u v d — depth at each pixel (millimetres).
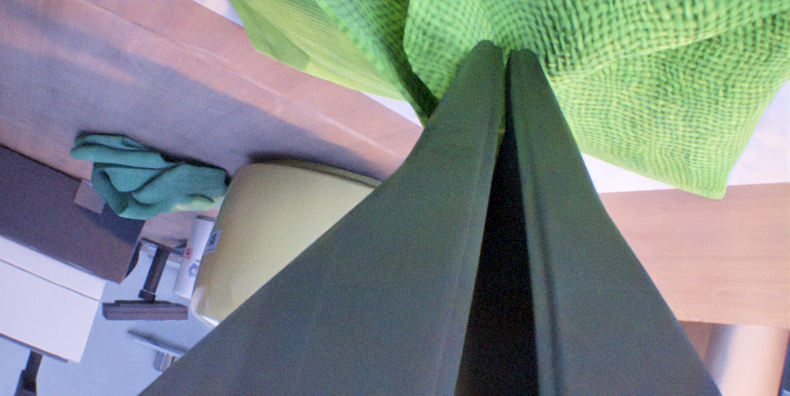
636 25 58
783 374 2682
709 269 295
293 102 268
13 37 292
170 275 3832
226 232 346
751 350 468
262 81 254
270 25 181
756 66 70
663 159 99
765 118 152
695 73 78
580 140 108
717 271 294
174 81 287
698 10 54
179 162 457
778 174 177
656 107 88
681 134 90
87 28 252
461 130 54
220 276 334
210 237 363
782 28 63
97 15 235
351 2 71
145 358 3717
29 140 602
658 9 56
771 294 298
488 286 56
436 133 53
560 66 69
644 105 89
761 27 65
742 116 80
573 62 67
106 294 3622
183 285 664
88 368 3530
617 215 269
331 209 322
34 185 728
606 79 90
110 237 776
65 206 748
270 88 263
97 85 331
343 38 124
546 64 70
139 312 1292
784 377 2678
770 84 73
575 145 55
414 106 63
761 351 476
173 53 253
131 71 291
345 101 248
